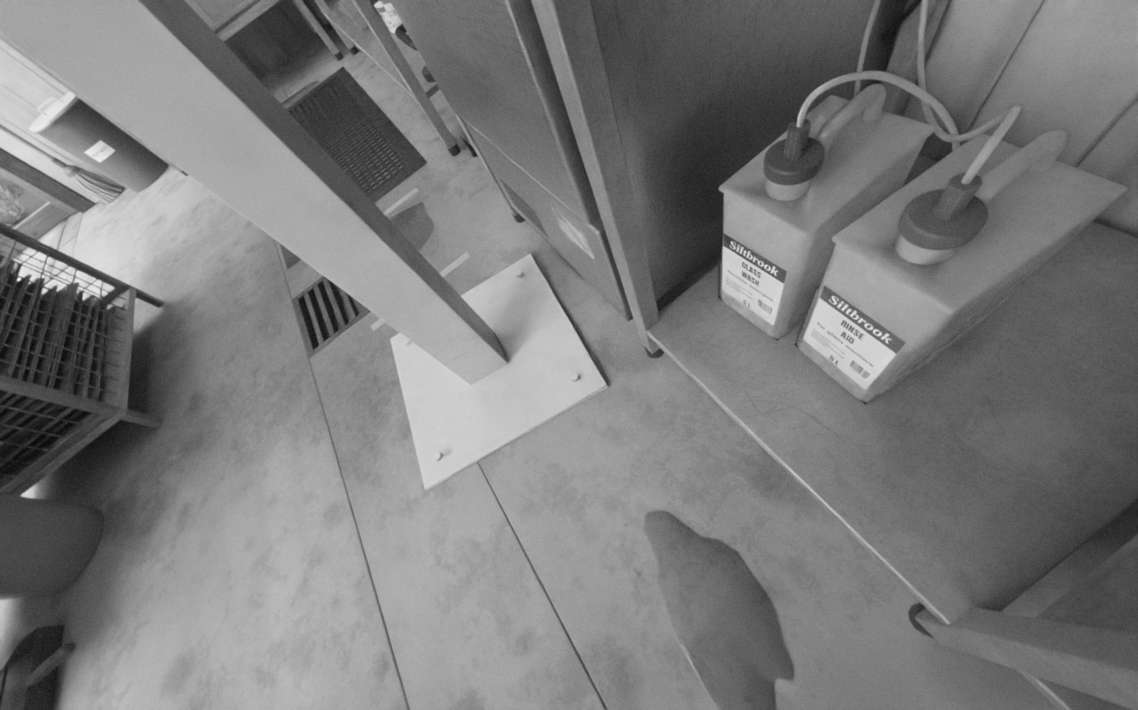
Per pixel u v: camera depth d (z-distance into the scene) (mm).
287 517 935
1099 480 444
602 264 633
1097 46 480
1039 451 470
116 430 1316
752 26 456
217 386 1243
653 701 579
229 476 1055
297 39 2427
